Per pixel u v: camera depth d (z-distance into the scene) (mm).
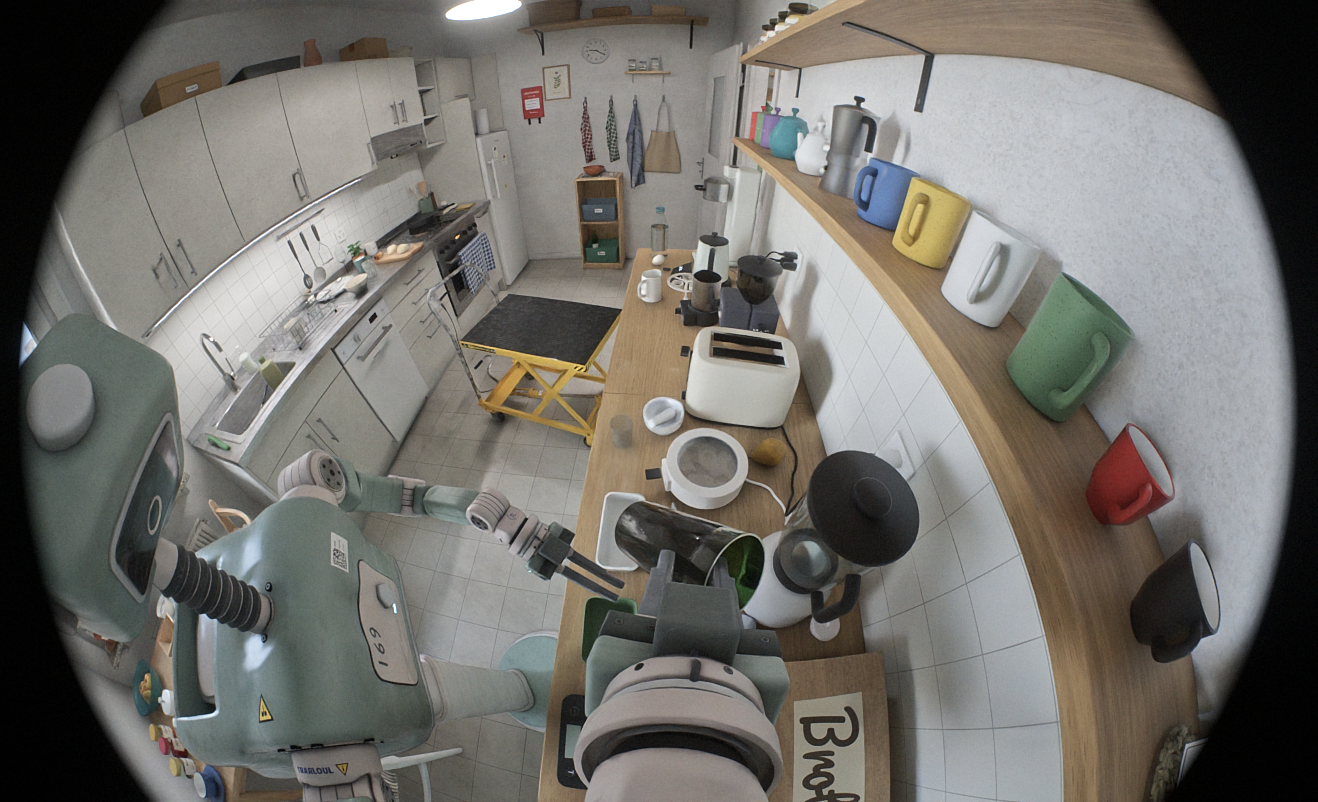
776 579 496
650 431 878
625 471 800
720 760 68
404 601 340
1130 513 81
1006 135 230
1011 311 293
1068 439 163
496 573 1440
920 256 336
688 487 696
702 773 63
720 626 115
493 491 477
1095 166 126
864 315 664
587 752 85
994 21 116
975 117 270
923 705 327
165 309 450
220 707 86
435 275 2004
